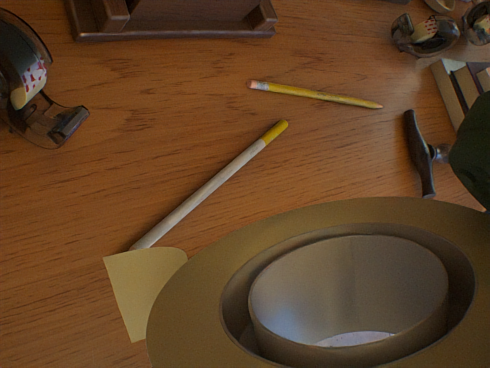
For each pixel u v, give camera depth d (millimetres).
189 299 70
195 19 410
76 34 347
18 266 288
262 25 436
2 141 304
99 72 359
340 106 502
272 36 469
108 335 307
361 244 77
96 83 355
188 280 76
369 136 515
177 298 71
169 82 392
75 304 301
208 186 373
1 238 287
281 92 454
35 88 278
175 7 378
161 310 69
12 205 297
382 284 78
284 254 81
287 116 454
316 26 523
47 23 346
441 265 64
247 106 430
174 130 381
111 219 332
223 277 74
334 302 82
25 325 280
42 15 345
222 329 62
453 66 643
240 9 418
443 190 570
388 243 75
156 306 70
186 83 401
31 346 278
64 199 318
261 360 55
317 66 502
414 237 75
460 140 63
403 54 613
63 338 290
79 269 310
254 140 423
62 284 301
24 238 295
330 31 535
